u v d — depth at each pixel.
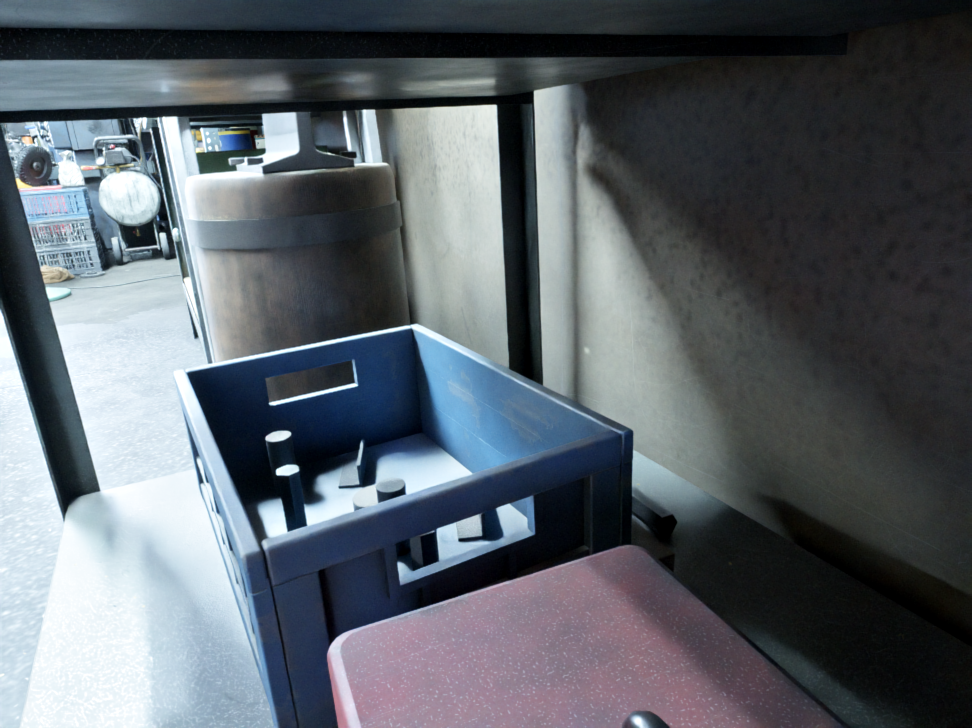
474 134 1.169
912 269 0.530
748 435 0.722
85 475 0.810
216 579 0.633
